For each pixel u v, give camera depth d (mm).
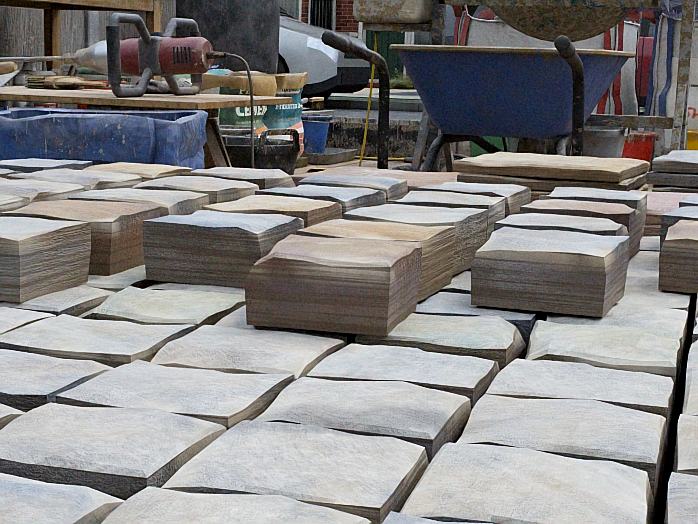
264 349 801
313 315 849
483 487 549
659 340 853
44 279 942
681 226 1073
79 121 2404
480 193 1316
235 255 994
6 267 913
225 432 622
